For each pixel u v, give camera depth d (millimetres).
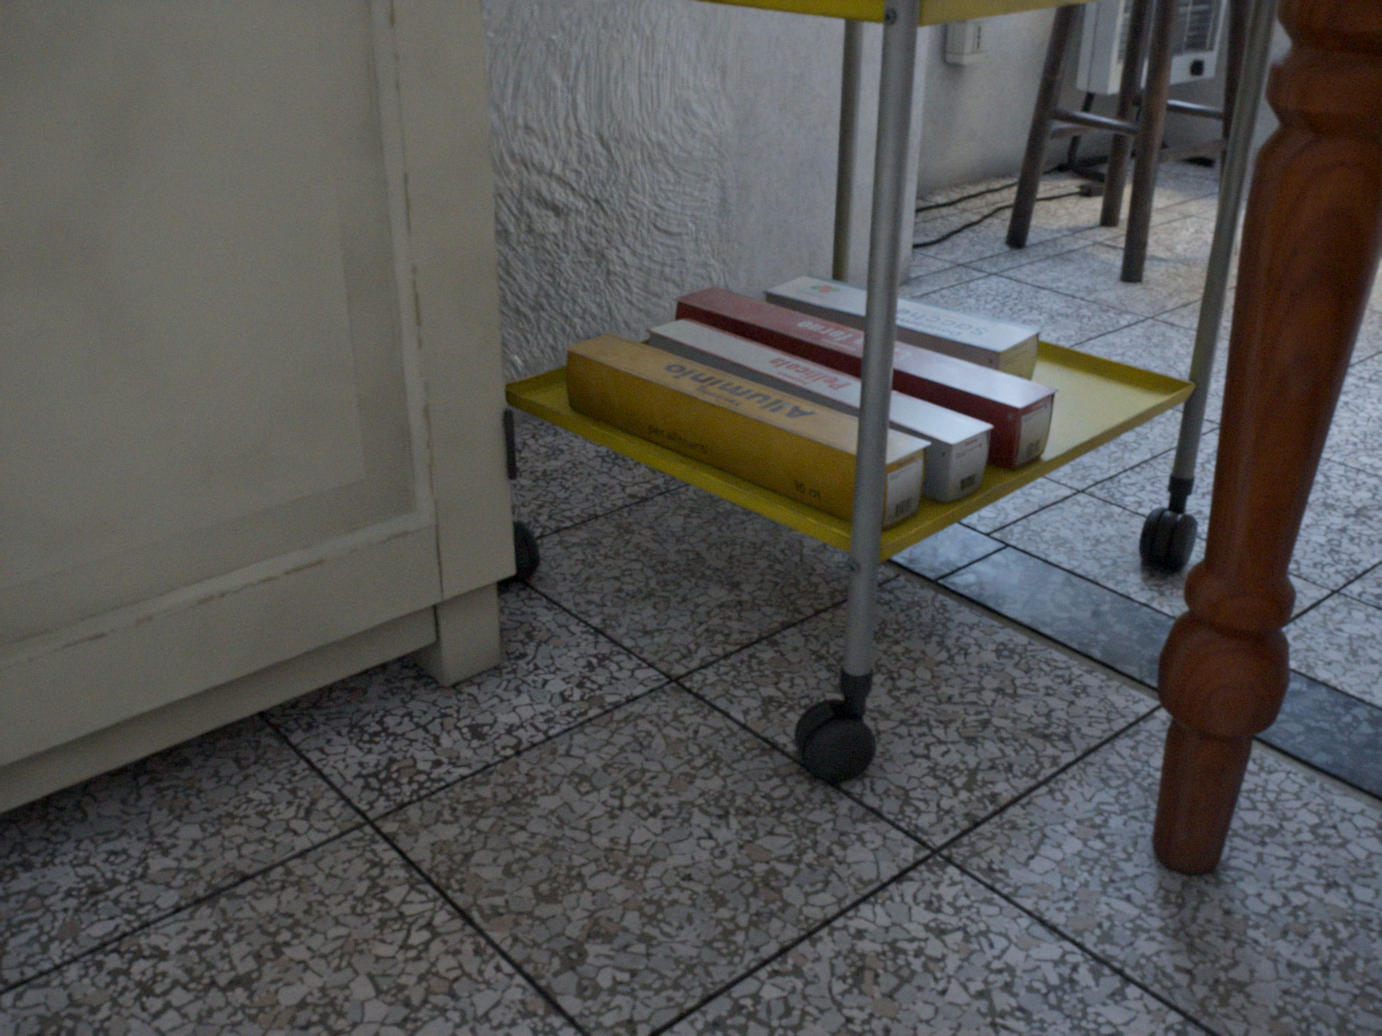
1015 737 964
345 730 968
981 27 2261
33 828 872
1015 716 987
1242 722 769
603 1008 742
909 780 920
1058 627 1096
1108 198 2154
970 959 776
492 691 1012
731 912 808
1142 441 1425
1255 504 723
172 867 841
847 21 1253
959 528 1248
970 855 854
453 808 892
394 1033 727
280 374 814
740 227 1667
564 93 1356
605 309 1482
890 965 772
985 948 784
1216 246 1073
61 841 861
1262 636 757
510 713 987
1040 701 1004
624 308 1499
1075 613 1115
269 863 844
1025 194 2027
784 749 950
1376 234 653
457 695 1007
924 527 892
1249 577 743
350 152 798
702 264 1551
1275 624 749
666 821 881
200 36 719
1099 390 1139
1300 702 1004
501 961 773
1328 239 650
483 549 958
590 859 849
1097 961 775
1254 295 682
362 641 954
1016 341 1107
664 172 1470
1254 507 724
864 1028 731
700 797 903
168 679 834
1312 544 1224
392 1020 734
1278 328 678
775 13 1588
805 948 783
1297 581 1163
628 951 780
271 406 817
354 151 800
